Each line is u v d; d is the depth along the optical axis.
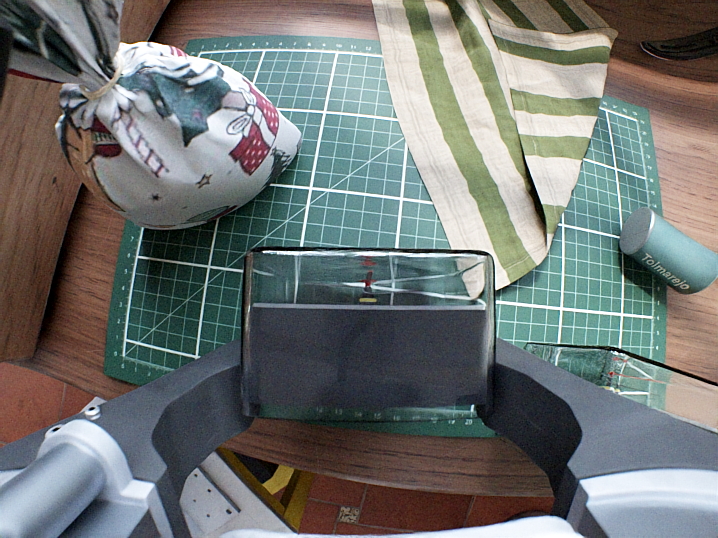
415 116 0.208
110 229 0.200
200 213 0.160
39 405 0.903
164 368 0.185
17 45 0.073
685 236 0.169
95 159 0.106
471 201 0.200
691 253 0.165
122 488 0.052
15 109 0.136
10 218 0.144
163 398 0.087
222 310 0.190
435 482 0.180
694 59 0.230
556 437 0.085
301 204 0.200
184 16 0.229
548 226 0.178
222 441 0.107
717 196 0.211
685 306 0.197
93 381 0.185
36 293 0.166
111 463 0.051
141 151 0.107
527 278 0.195
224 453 0.486
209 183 0.137
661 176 0.212
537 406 0.095
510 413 0.106
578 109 0.208
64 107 0.092
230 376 0.110
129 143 0.102
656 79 0.227
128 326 0.188
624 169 0.208
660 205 0.205
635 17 0.237
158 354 0.186
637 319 0.192
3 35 0.060
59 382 0.917
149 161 0.111
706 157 0.216
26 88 0.139
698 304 0.197
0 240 0.141
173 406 0.086
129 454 0.062
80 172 0.116
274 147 0.161
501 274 0.190
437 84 0.212
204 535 0.432
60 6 0.067
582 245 0.199
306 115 0.209
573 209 0.202
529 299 0.193
